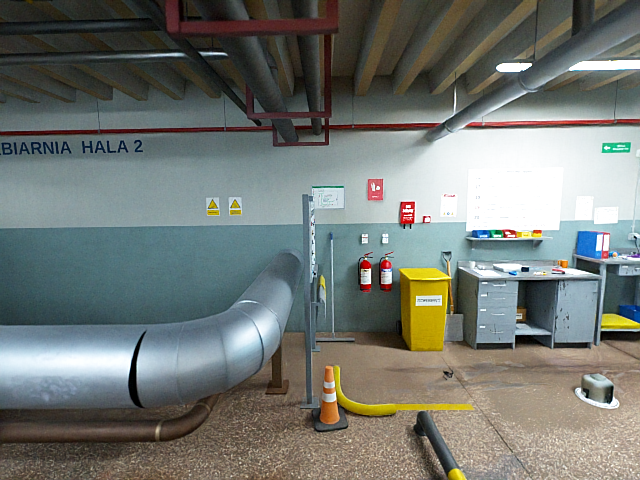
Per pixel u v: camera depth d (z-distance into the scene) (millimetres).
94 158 4208
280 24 1243
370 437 2452
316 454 2296
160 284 4390
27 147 4206
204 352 1561
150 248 4334
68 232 4328
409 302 3753
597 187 4138
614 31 1462
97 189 4254
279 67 3166
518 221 4198
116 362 1471
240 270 4347
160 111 4124
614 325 3913
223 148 4164
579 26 1671
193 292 4395
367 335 4302
